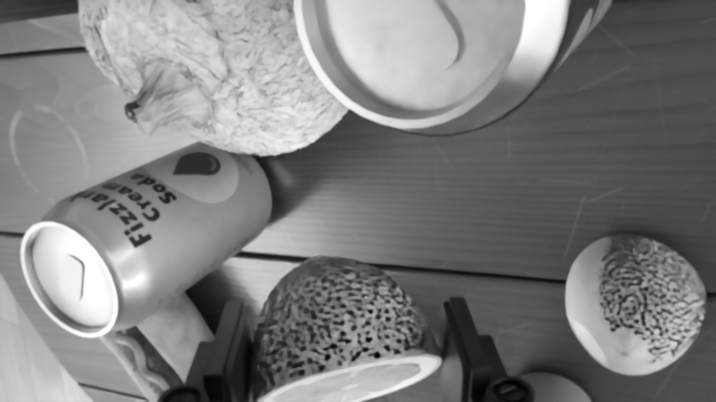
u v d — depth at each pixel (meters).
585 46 0.271
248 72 0.229
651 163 0.276
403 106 0.149
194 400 0.158
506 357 0.341
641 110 0.270
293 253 0.378
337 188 0.348
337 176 0.346
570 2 0.137
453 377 0.181
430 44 0.139
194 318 0.404
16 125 0.440
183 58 0.226
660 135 0.271
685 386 0.305
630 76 0.267
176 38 0.222
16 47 0.413
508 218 0.313
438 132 0.157
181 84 0.236
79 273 0.273
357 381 0.194
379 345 0.178
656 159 0.275
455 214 0.324
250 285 0.401
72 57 0.396
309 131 0.263
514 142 0.298
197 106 0.243
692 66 0.257
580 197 0.294
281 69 0.232
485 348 0.187
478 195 0.315
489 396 0.159
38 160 0.444
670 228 0.282
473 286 0.334
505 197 0.310
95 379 0.508
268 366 0.182
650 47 0.261
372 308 0.185
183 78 0.236
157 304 0.288
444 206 0.325
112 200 0.278
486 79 0.138
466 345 0.175
